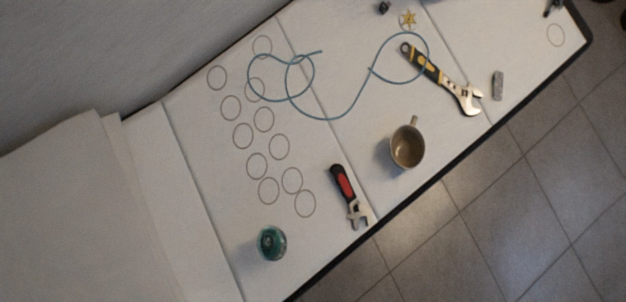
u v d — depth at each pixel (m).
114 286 0.762
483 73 1.038
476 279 1.665
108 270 0.767
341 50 1.062
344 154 1.007
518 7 1.072
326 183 0.994
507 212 1.714
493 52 1.048
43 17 0.660
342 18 1.079
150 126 1.022
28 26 0.654
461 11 1.073
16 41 0.661
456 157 1.001
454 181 1.747
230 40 1.099
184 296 0.922
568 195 1.718
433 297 1.656
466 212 1.719
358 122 1.022
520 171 1.746
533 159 1.755
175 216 0.970
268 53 1.066
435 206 1.728
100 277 0.761
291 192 0.992
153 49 0.925
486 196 1.730
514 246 1.685
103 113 0.982
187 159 1.015
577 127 1.776
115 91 0.949
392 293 1.664
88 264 0.763
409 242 1.702
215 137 1.025
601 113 1.786
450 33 1.062
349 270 1.687
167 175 0.994
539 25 1.060
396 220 1.721
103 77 0.883
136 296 0.767
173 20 0.894
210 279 0.944
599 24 1.872
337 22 1.077
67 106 0.872
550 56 1.042
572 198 1.715
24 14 0.633
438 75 1.021
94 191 0.802
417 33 1.059
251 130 1.025
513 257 1.676
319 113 1.030
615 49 1.845
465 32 1.061
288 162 1.007
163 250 0.888
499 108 1.018
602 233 1.681
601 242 1.674
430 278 1.671
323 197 0.987
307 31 1.075
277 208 0.985
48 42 0.706
